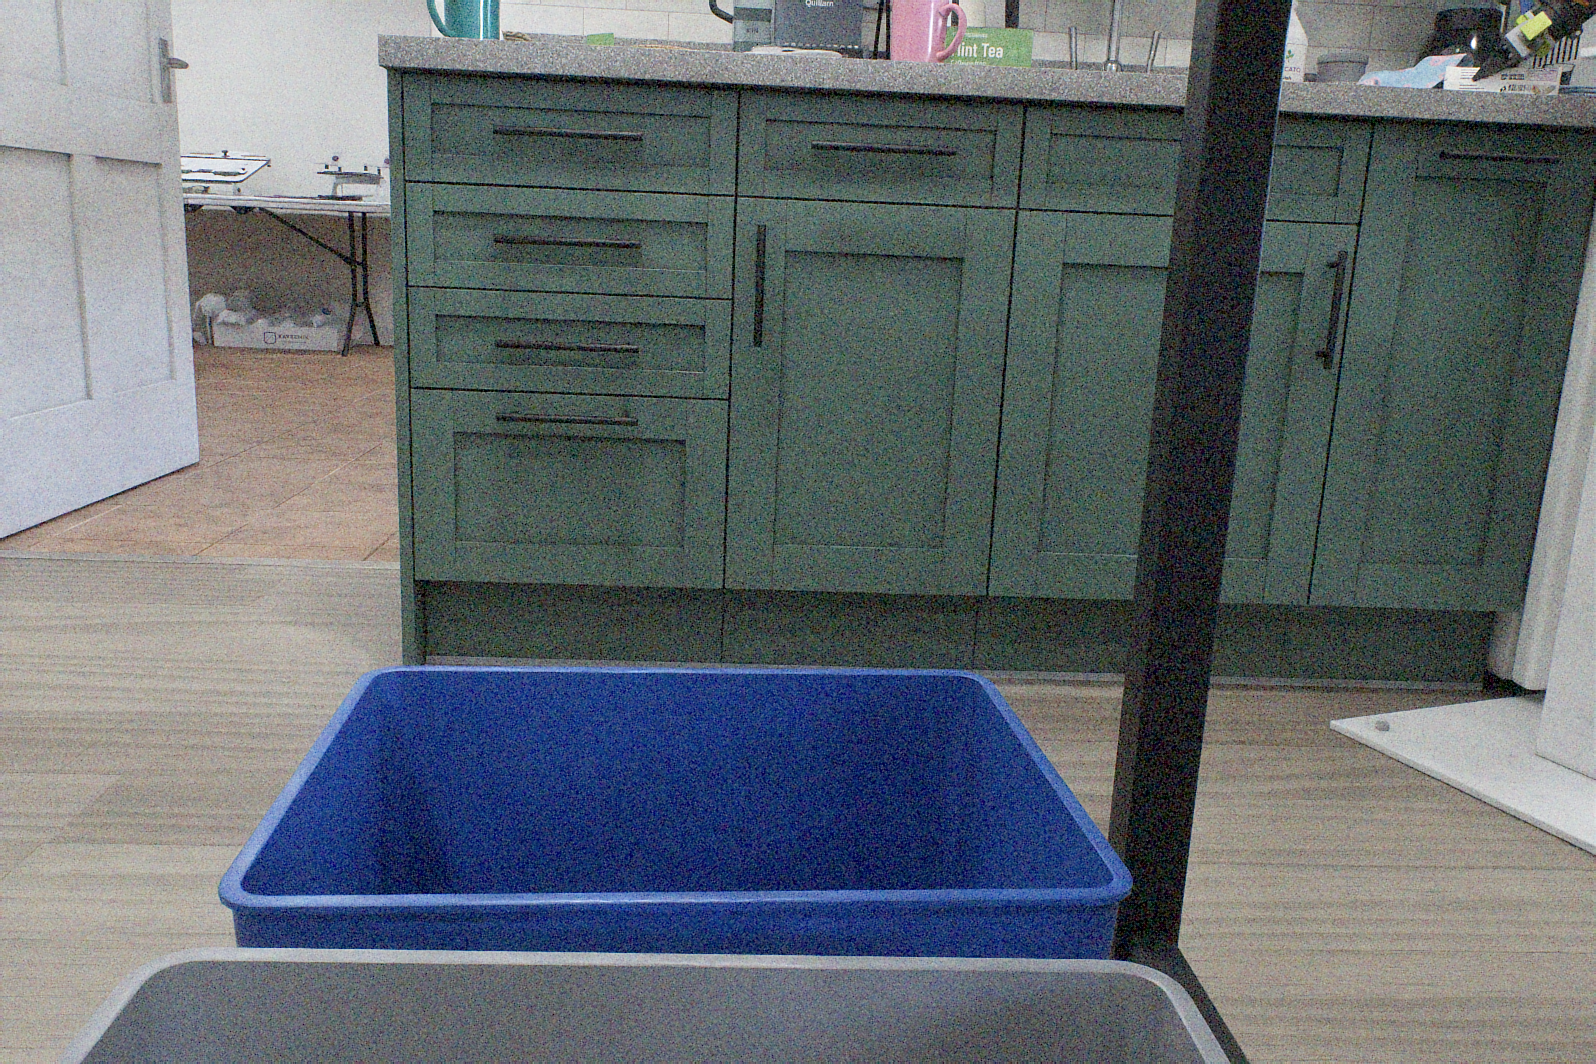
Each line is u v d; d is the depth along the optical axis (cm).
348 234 689.9
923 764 79.2
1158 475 75.2
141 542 266.9
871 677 77.9
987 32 190.7
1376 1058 112.5
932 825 80.0
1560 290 190.4
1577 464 192.6
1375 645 208.7
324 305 697.6
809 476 192.4
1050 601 204.5
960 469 192.4
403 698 75.2
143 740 168.0
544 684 75.9
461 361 186.2
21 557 250.9
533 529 192.3
